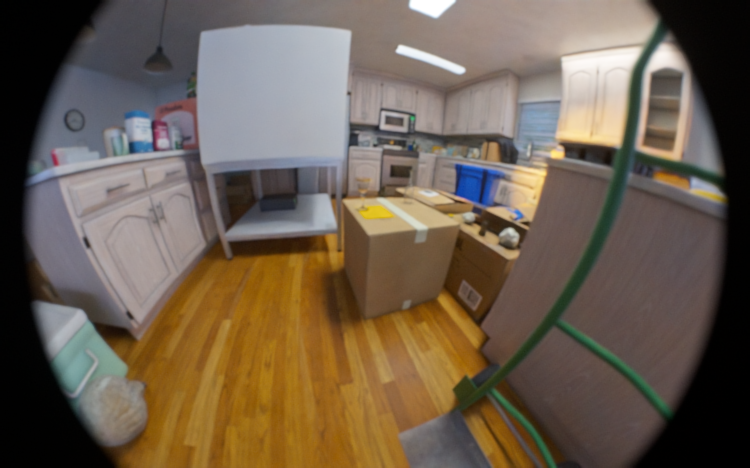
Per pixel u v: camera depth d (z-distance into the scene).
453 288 1.078
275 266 1.257
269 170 2.672
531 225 0.516
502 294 0.636
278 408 0.446
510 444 0.313
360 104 2.921
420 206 1.119
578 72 0.980
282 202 1.715
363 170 3.163
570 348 0.337
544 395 0.370
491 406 0.463
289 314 0.879
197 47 1.213
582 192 0.339
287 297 0.993
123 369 0.274
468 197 1.930
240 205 2.557
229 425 0.335
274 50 0.780
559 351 0.369
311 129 1.076
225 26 1.059
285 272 1.208
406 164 3.276
